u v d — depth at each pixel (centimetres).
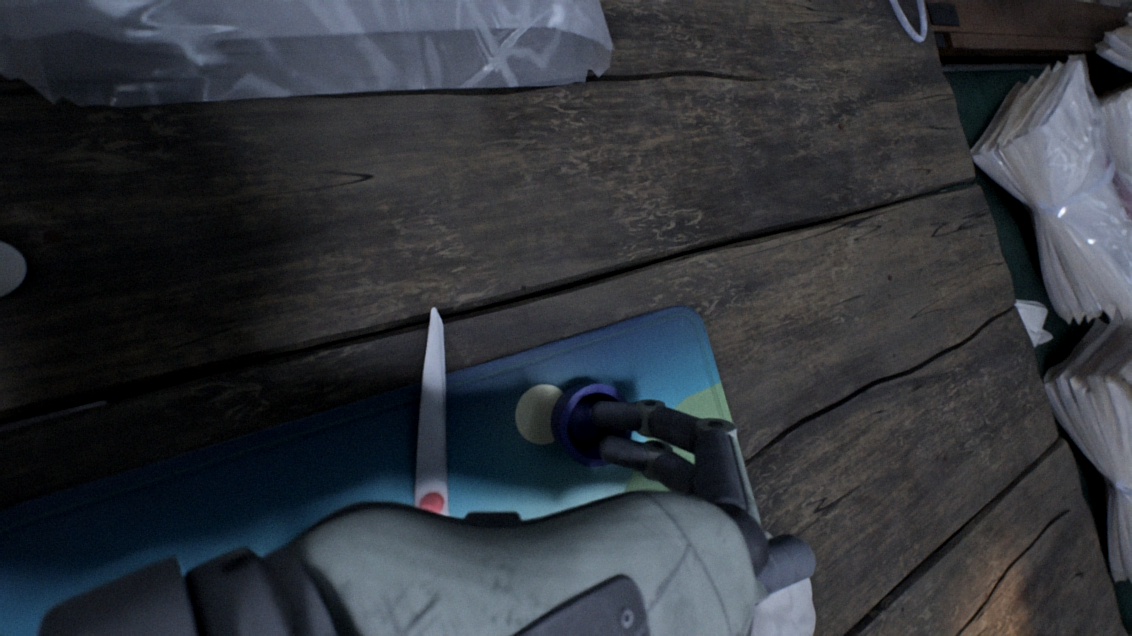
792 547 15.1
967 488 36.0
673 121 28.6
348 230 19.8
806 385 30.1
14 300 15.2
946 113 43.0
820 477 29.5
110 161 16.7
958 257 40.3
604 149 26.1
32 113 16.1
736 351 28.1
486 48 23.8
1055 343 60.2
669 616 7.7
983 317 40.7
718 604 8.4
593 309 24.3
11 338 15.0
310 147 19.6
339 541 6.4
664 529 8.6
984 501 36.7
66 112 16.4
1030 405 42.0
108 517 15.2
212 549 16.2
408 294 20.5
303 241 19.0
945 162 41.7
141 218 16.9
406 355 20.1
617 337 24.3
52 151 16.1
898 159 38.6
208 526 16.2
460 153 22.4
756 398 28.1
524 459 21.3
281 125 19.3
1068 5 68.1
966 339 39.5
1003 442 39.1
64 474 15.1
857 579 29.5
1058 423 57.4
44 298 15.5
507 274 22.6
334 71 20.5
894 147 38.6
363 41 21.2
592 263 24.7
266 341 18.0
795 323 30.6
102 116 16.8
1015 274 58.3
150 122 17.4
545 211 23.9
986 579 35.3
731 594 8.7
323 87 20.2
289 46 19.8
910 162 39.3
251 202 18.4
